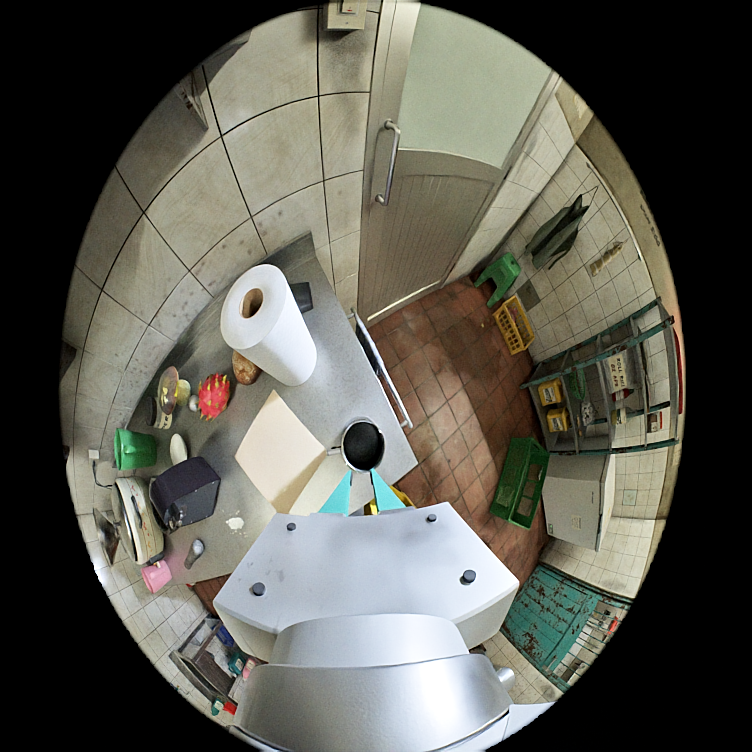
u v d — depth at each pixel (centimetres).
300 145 21.0
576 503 75.1
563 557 82.3
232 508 36.1
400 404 54.9
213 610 71.0
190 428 37.6
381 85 13.1
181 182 9.4
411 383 130.4
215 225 23.0
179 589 52.5
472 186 53.4
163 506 15.8
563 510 91.5
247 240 32.6
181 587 56.7
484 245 112.0
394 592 5.1
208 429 38.6
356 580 5.7
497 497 118.7
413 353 134.3
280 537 7.9
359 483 41.4
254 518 36.6
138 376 24.5
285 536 8.1
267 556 6.3
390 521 9.9
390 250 73.8
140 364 23.8
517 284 132.7
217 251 28.2
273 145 17.7
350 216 46.6
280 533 8.2
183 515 21.3
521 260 115.7
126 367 18.3
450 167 41.1
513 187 55.7
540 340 131.1
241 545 34.4
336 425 43.1
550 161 30.6
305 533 8.6
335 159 28.1
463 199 60.6
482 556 5.7
